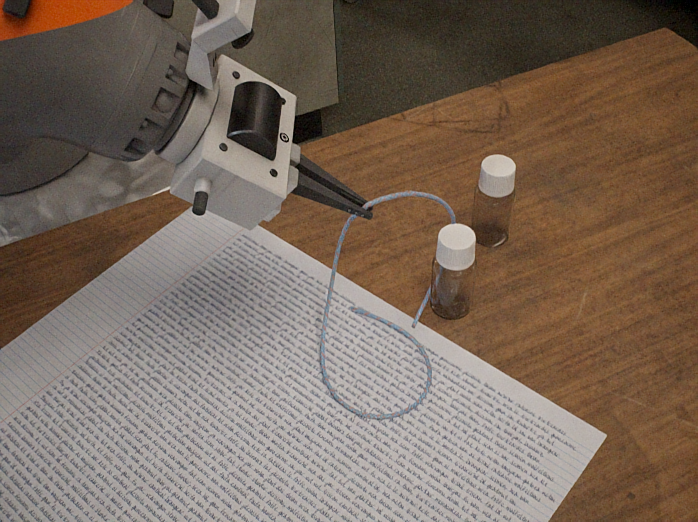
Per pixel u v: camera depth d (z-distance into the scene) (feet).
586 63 3.182
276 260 2.506
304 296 2.399
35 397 2.187
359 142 2.893
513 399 2.119
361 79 8.049
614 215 2.580
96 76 1.531
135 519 1.929
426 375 2.184
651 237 2.505
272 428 2.090
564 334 2.260
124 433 2.097
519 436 2.041
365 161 2.818
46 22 1.450
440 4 9.011
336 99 7.206
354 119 7.596
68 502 1.966
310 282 2.436
